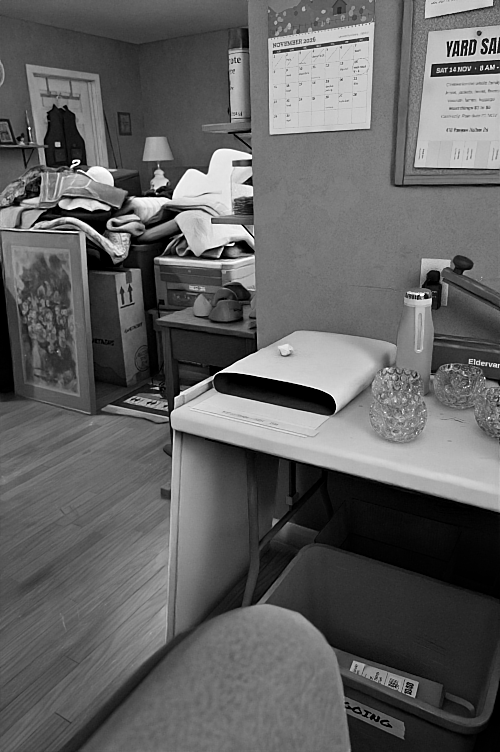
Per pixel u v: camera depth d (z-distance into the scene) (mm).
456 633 1347
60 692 1440
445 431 1066
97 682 1464
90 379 2988
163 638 1594
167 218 3377
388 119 1389
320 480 1620
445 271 1290
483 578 1631
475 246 1374
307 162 1527
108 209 3372
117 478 2422
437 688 1331
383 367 1322
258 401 1225
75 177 3498
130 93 6245
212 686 244
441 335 1378
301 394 1255
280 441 1068
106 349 3407
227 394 1269
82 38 5610
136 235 3394
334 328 1634
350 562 1451
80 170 3555
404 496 1683
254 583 1347
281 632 285
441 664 1382
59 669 1506
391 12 1315
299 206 1576
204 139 6152
